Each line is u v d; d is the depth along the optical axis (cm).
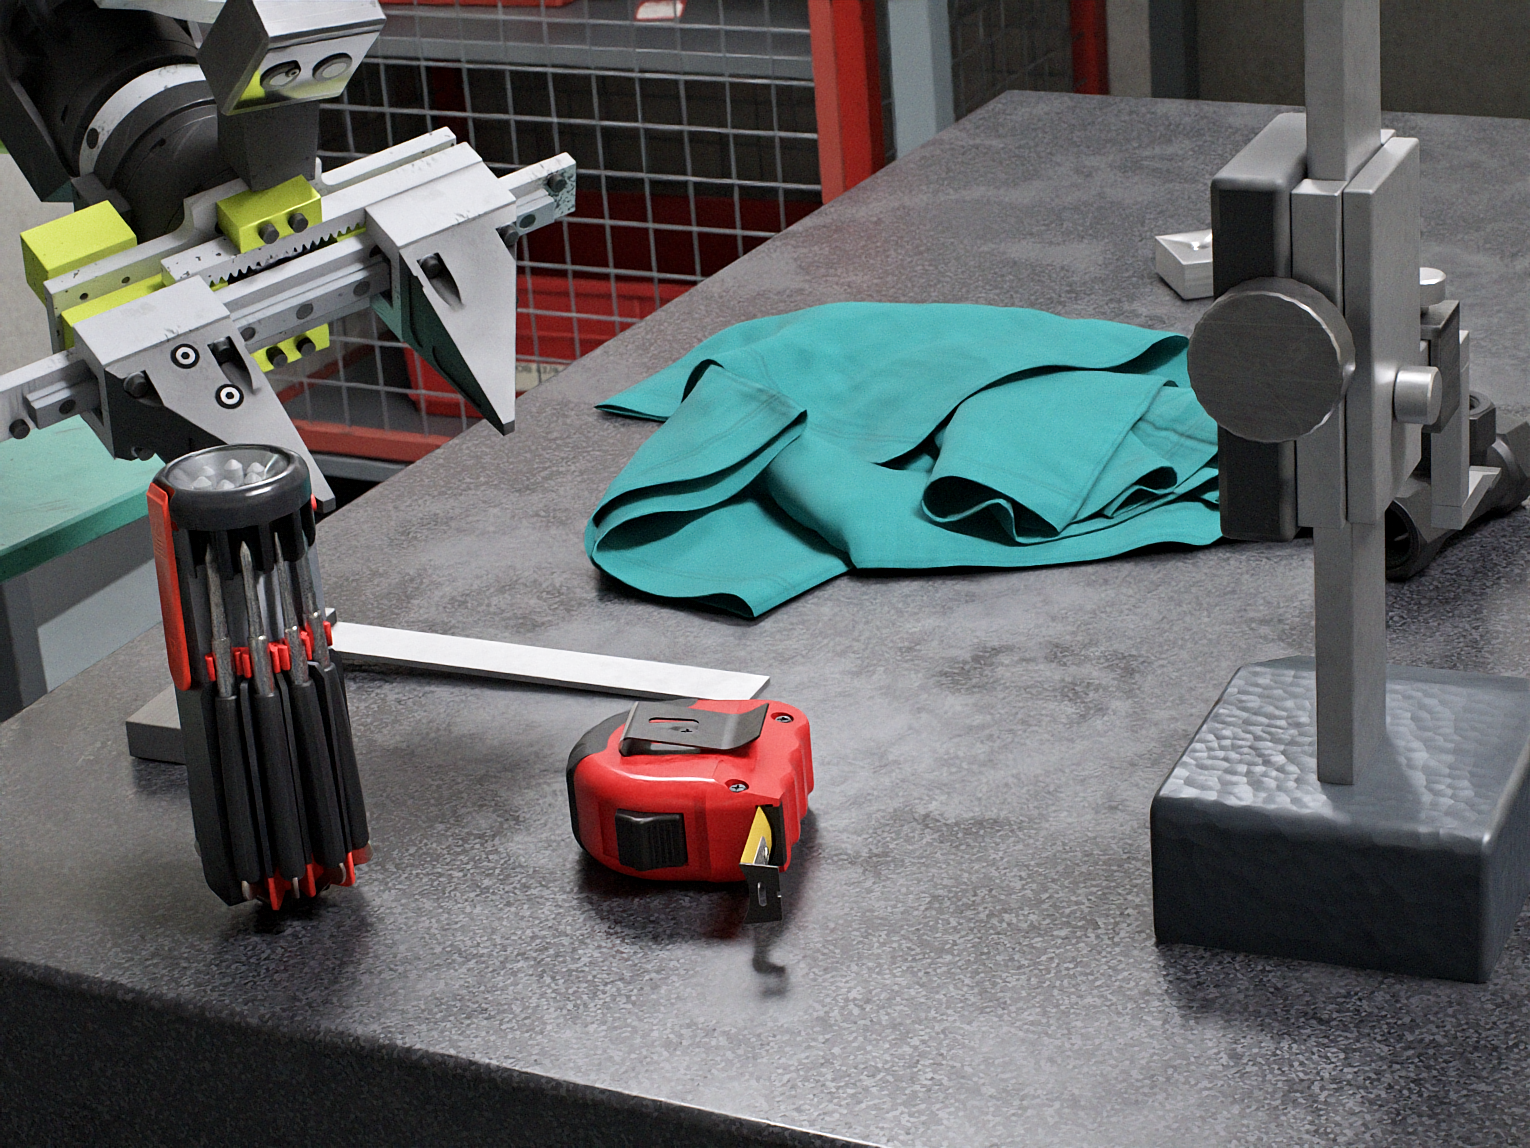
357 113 390.9
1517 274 135.2
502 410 102.1
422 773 100.2
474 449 125.7
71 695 107.5
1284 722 89.1
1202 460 114.5
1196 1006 84.2
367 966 89.4
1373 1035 82.2
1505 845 84.2
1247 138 156.5
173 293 101.5
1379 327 80.4
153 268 103.0
